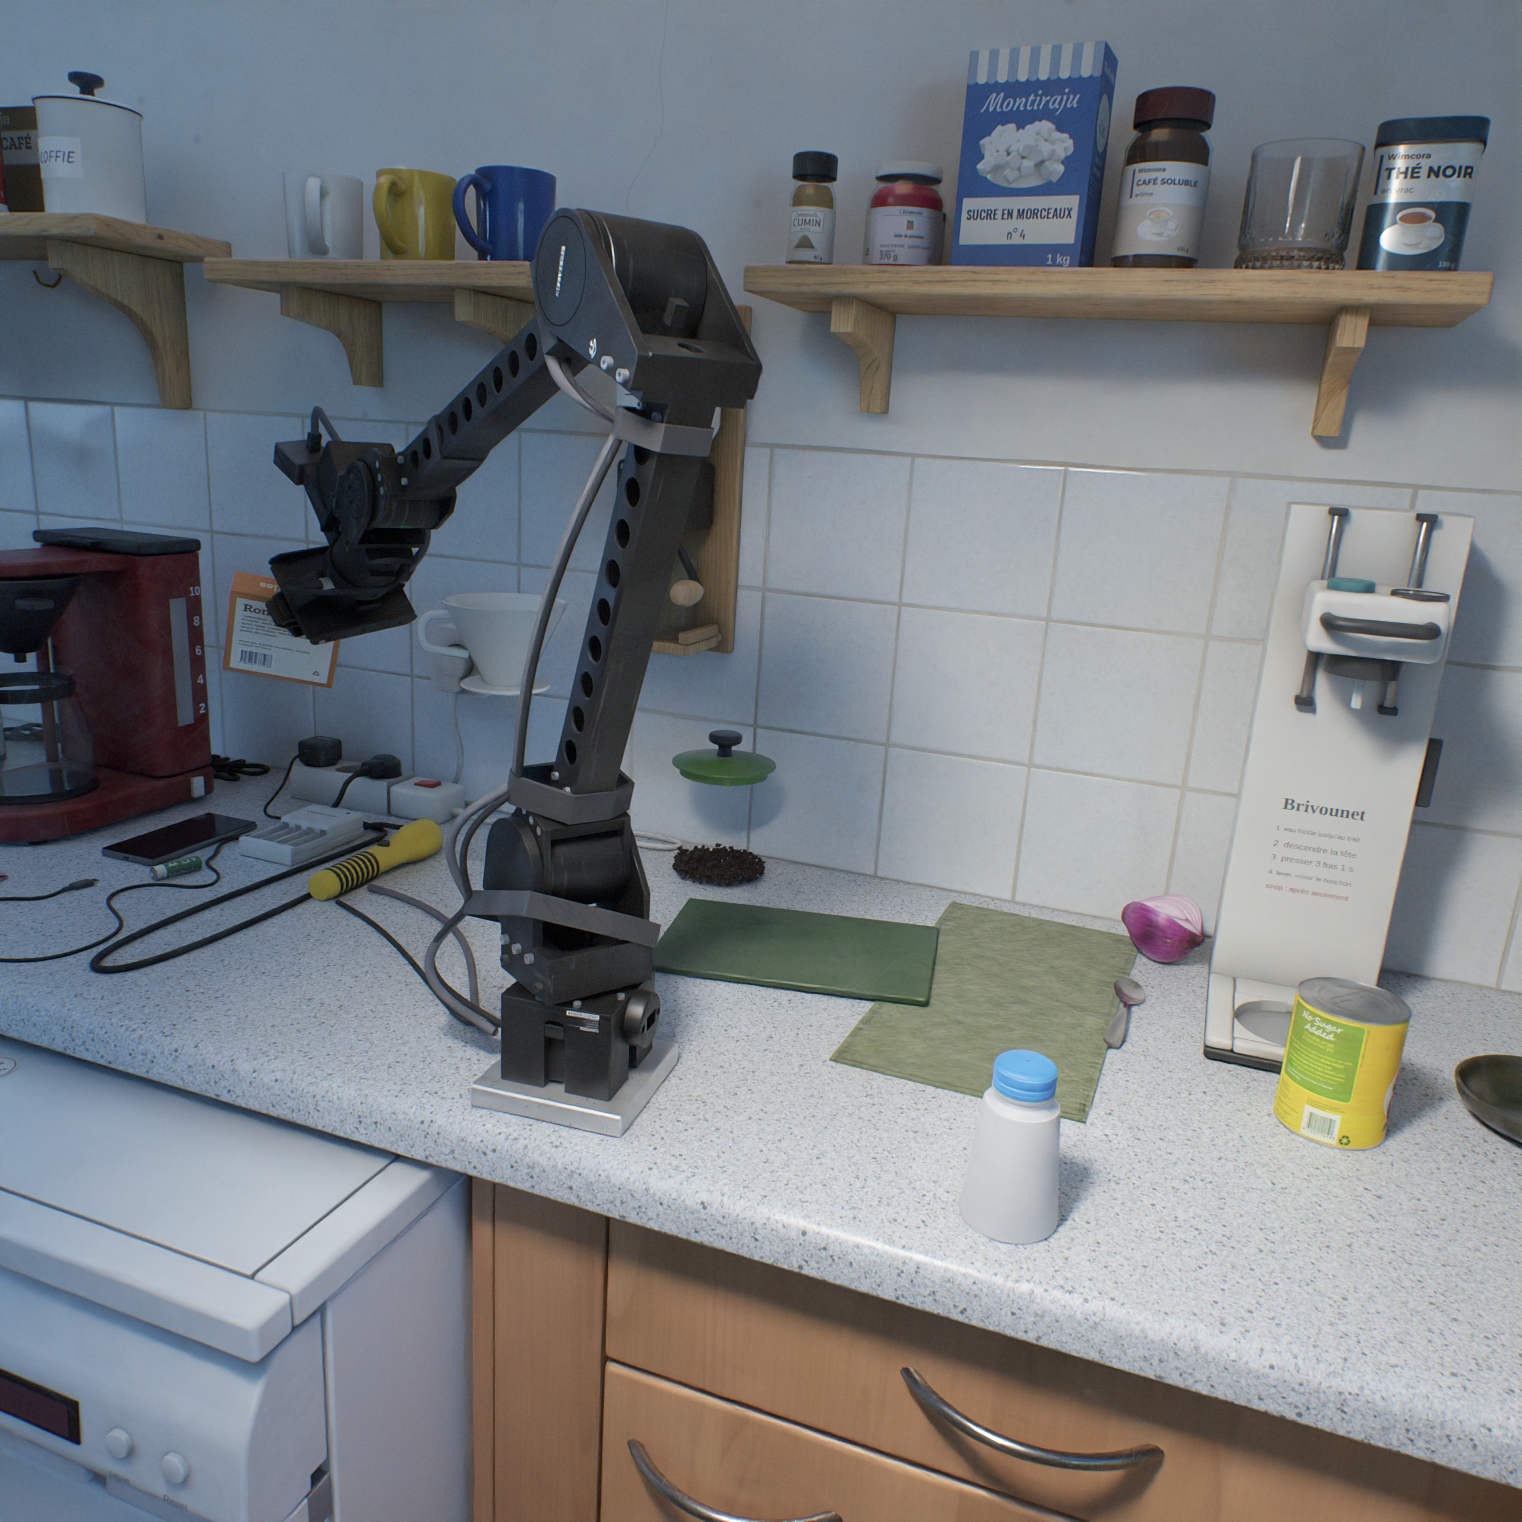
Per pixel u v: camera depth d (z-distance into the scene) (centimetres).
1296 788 105.7
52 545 141.5
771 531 132.1
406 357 144.3
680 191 128.1
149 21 146.2
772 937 116.7
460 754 148.9
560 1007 84.4
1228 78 108.2
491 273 119.2
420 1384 90.7
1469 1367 67.1
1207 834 123.0
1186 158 100.6
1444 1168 86.3
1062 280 101.1
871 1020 102.8
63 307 160.7
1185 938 115.3
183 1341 76.0
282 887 124.1
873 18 117.5
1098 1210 79.1
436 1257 90.1
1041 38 112.8
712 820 142.8
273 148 144.1
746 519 132.8
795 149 123.0
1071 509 120.5
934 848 133.8
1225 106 108.8
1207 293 97.5
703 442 70.5
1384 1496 70.2
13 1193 82.8
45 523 169.5
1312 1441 71.0
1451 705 112.5
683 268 71.3
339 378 148.2
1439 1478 68.8
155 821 141.1
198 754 147.5
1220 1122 90.6
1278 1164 85.6
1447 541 97.3
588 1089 85.4
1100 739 124.7
